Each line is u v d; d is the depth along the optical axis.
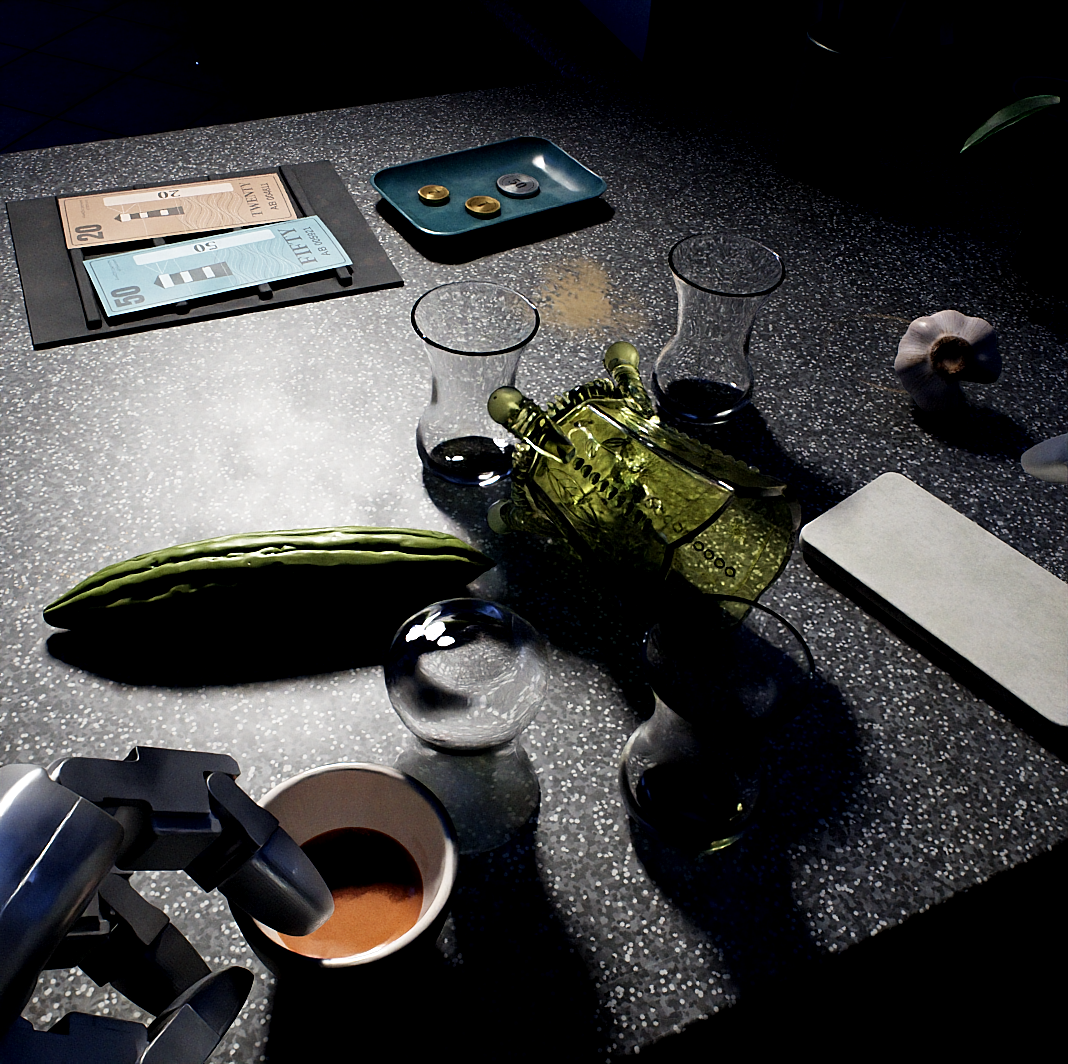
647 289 0.701
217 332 0.638
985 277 0.738
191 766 0.320
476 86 1.207
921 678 0.490
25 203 0.720
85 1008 0.367
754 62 0.973
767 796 0.442
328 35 1.657
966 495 0.580
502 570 0.520
